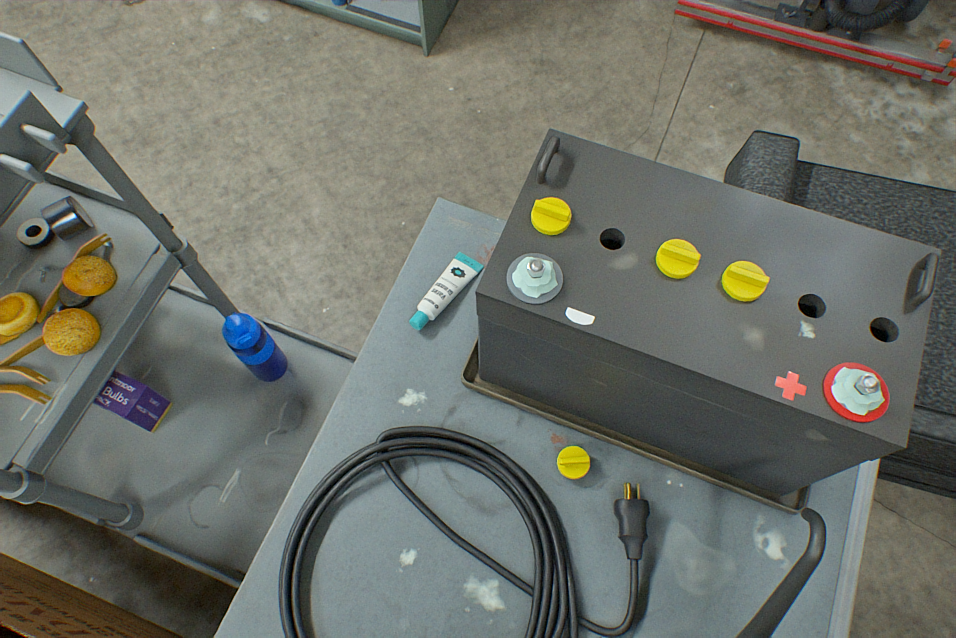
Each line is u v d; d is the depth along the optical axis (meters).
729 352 0.534
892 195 1.740
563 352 0.597
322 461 0.730
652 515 0.704
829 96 2.006
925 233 1.693
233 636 0.666
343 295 1.780
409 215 1.871
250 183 1.917
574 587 0.667
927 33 2.089
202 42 2.117
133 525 1.362
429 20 1.996
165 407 1.452
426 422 0.744
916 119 1.969
